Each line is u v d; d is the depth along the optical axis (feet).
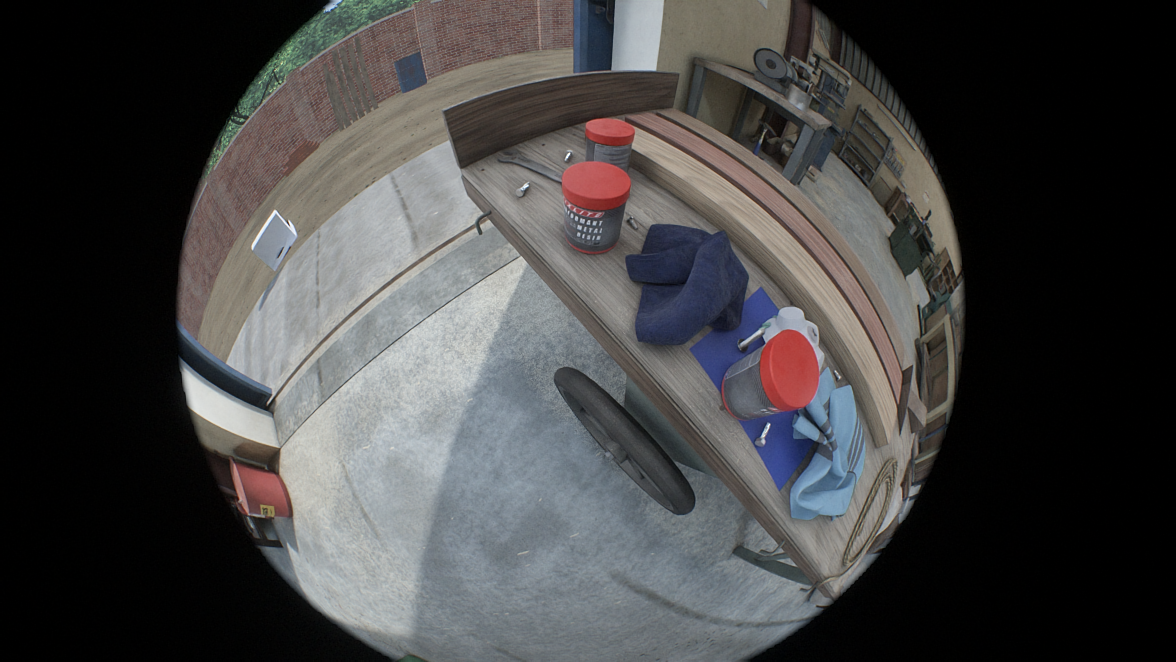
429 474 2.248
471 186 1.479
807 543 0.437
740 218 1.084
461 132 1.245
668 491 1.087
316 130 7.914
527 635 1.148
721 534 1.854
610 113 1.783
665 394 0.935
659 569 1.724
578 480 2.300
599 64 2.597
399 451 2.332
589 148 1.191
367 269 3.483
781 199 1.212
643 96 1.772
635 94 1.713
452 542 1.872
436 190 4.270
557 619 1.362
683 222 1.225
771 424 0.778
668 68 2.102
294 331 2.956
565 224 1.066
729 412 0.805
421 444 2.400
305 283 3.434
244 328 2.907
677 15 1.290
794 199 1.239
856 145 6.547
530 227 1.196
